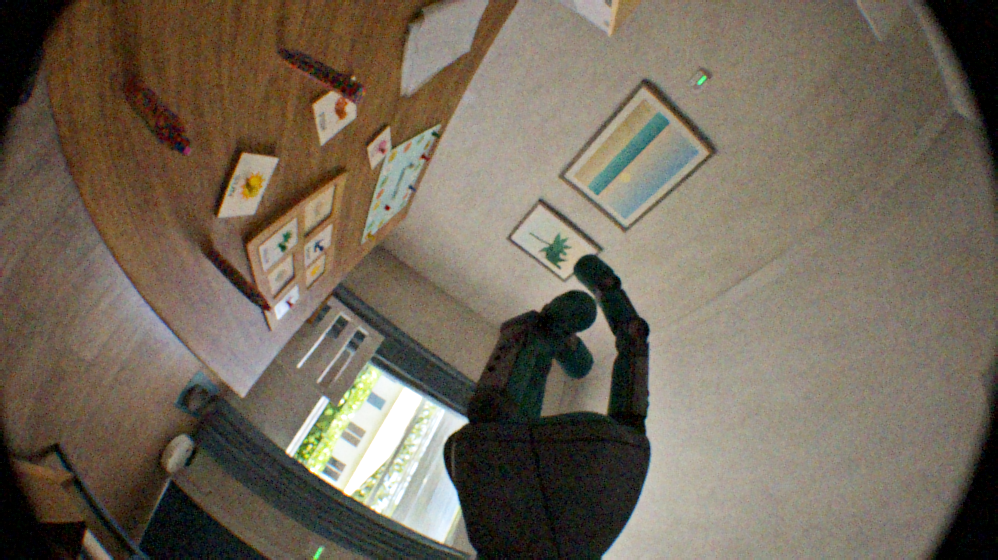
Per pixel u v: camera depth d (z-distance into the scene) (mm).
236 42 150
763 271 1857
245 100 211
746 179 1551
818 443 881
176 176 181
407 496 2205
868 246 999
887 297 772
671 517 1437
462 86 745
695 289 2268
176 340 1020
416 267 3369
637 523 1618
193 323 313
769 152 1359
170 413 1099
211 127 191
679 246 2093
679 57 1272
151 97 84
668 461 1794
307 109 315
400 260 3381
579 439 92
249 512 1442
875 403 642
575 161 1967
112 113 74
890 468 371
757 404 1427
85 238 332
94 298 426
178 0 66
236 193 280
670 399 2178
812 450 893
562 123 1845
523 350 132
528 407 162
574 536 81
